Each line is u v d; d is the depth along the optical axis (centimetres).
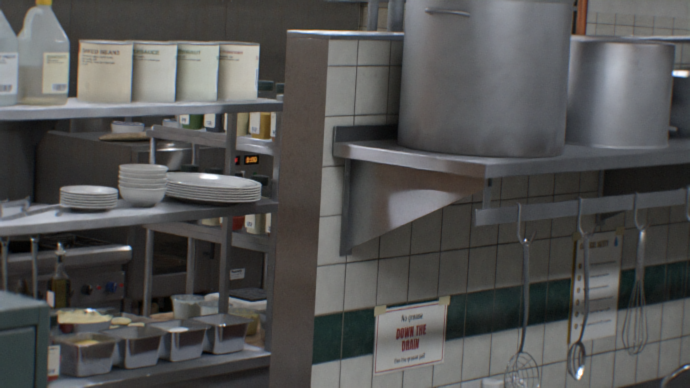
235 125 602.8
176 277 818.8
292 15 960.3
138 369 560.8
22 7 831.7
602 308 483.3
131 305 842.4
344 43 398.1
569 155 398.2
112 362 563.0
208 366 572.7
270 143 601.1
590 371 482.8
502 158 384.0
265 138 620.1
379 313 416.9
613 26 890.4
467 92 383.7
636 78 420.0
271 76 954.1
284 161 404.6
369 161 392.1
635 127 421.6
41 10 525.0
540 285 461.8
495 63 382.4
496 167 373.6
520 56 383.2
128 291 802.4
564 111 395.8
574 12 899.1
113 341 550.3
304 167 400.6
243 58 577.8
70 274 776.8
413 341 427.1
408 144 393.9
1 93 510.4
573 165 393.3
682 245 509.0
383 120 410.5
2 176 825.0
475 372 446.2
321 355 404.4
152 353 564.7
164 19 895.3
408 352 426.2
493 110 383.4
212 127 635.1
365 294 412.9
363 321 413.5
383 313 417.9
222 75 578.3
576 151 408.3
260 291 667.9
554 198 461.9
